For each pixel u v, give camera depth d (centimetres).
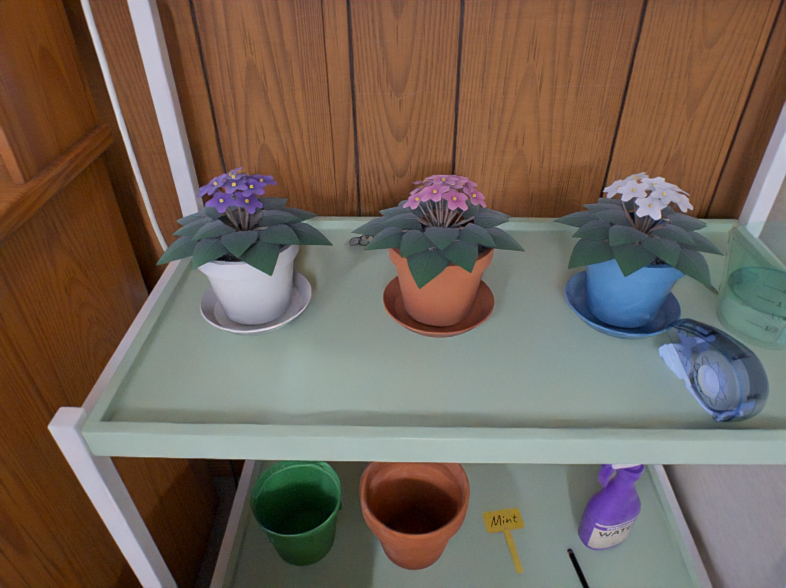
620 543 85.2
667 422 46.5
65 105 58.1
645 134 69.9
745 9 60.9
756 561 74.9
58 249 58.1
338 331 56.2
